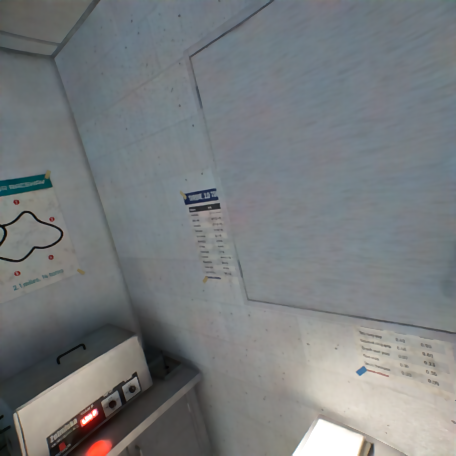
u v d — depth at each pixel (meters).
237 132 0.729
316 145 0.612
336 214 0.626
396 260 0.575
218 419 1.800
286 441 1.452
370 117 0.536
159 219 1.624
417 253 0.549
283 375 1.340
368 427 1.128
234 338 1.492
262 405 1.495
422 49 0.470
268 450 1.564
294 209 0.686
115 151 1.710
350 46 0.527
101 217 1.987
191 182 1.377
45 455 1.332
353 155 0.572
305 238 0.689
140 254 1.859
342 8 0.521
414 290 0.570
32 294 1.708
